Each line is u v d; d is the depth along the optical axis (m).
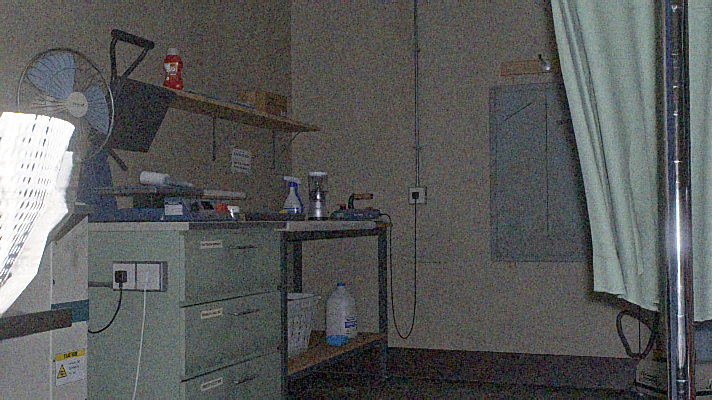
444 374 4.706
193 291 2.862
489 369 4.620
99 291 2.921
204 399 2.917
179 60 3.525
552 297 4.516
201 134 4.099
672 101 0.792
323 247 4.982
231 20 4.399
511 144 4.554
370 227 4.461
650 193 1.460
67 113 2.692
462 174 4.701
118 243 2.899
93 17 3.351
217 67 4.254
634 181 1.484
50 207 0.199
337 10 4.985
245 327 3.202
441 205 4.739
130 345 2.872
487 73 4.665
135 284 2.831
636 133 1.488
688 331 0.785
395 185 4.836
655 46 1.439
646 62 1.443
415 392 4.356
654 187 1.433
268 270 3.391
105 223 2.912
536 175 4.504
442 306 4.724
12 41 2.939
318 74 5.018
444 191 4.735
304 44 5.054
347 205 4.935
